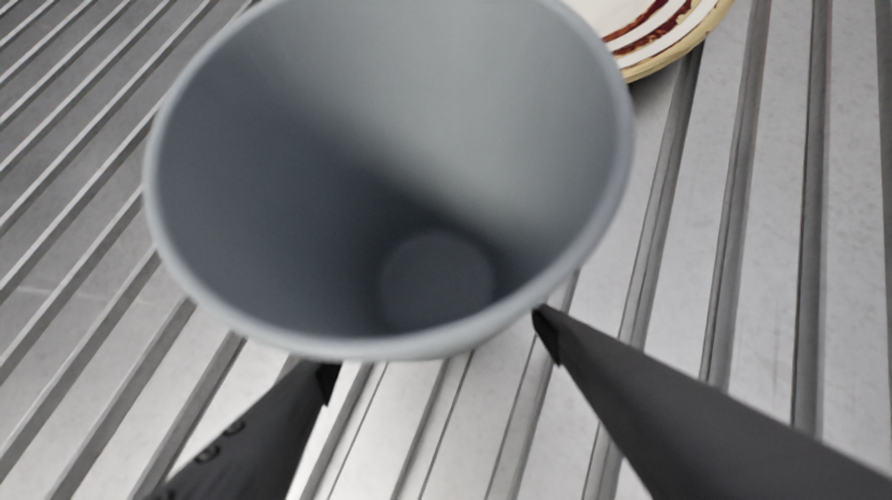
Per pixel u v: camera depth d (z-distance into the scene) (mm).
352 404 151
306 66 83
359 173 118
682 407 51
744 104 198
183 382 151
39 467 142
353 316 114
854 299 144
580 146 68
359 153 112
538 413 137
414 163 125
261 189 84
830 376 134
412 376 145
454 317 149
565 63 67
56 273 176
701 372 148
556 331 85
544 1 64
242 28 69
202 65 65
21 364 160
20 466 143
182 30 245
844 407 130
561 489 127
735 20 207
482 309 149
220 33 67
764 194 164
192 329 160
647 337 144
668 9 185
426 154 121
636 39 177
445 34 82
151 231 51
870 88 182
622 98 54
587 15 208
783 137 175
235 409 145
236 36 68
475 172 122
